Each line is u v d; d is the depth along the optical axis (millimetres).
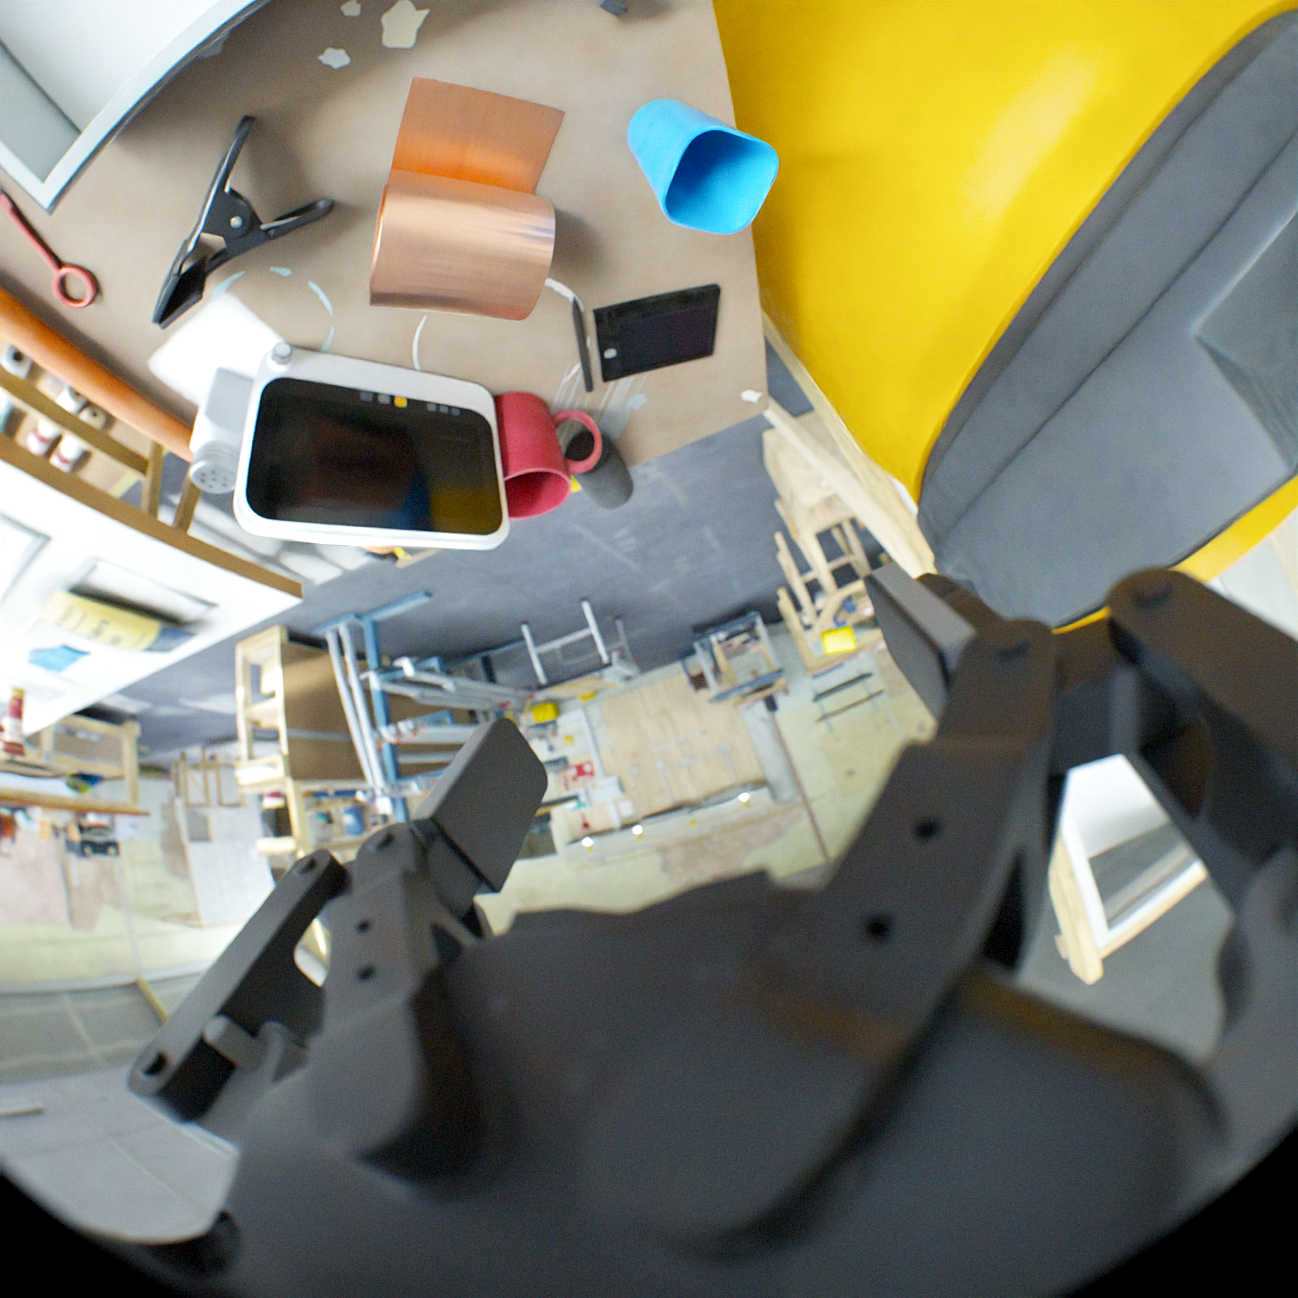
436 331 388
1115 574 230
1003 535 334
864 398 506
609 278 398
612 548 2799
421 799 6548
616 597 3522
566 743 6379
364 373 377
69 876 2896
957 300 331
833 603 2354
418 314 368
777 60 398
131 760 2730
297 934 51
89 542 455
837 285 448
